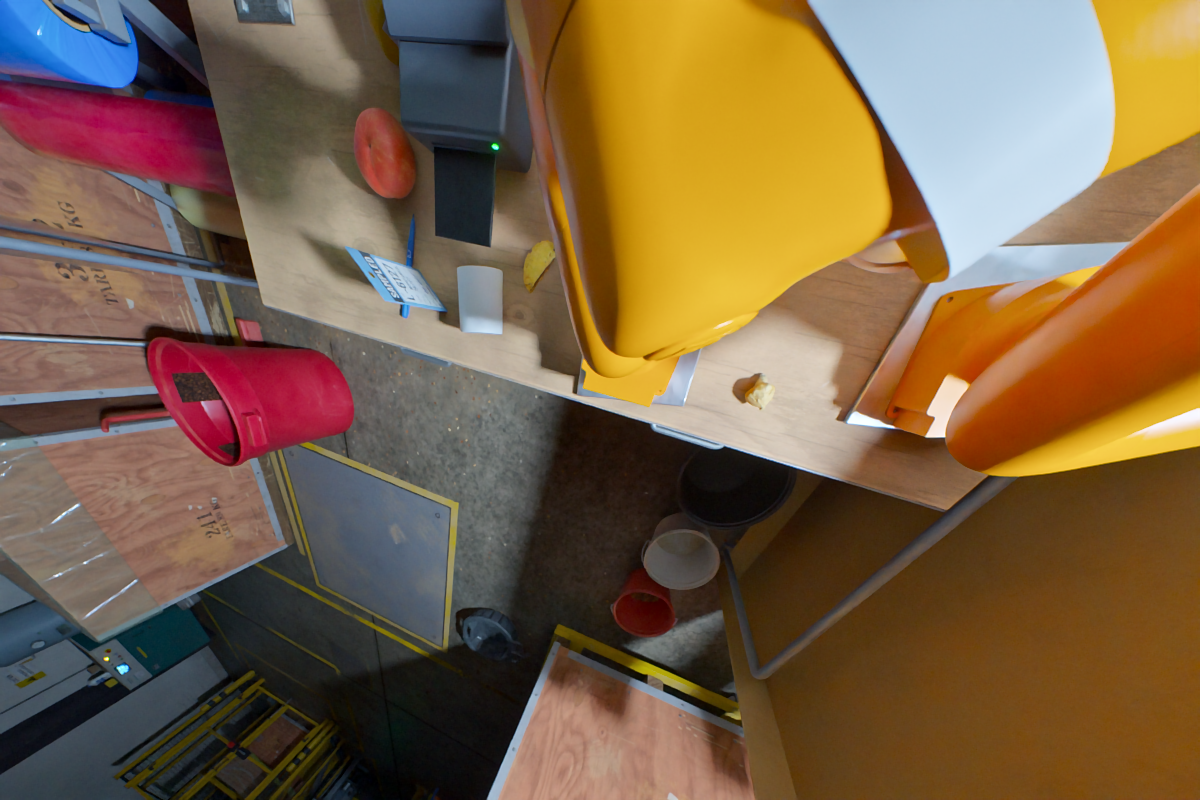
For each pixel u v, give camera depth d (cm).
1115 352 13.9
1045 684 45.7
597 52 8.1
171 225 162.8
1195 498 40.1
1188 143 27.1
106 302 153.9
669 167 8.4
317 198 56.2
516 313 53.3
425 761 489.0
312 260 62.3
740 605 111.3
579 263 11.9
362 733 546.3
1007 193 6.7
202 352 130.4
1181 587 38.5
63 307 144.0
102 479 173.4
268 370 148.1
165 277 167.7
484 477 179.7
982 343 31.4
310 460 231.0
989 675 51.8
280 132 53.2
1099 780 38.5
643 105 8.1
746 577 141.7
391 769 594.5
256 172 57.9
